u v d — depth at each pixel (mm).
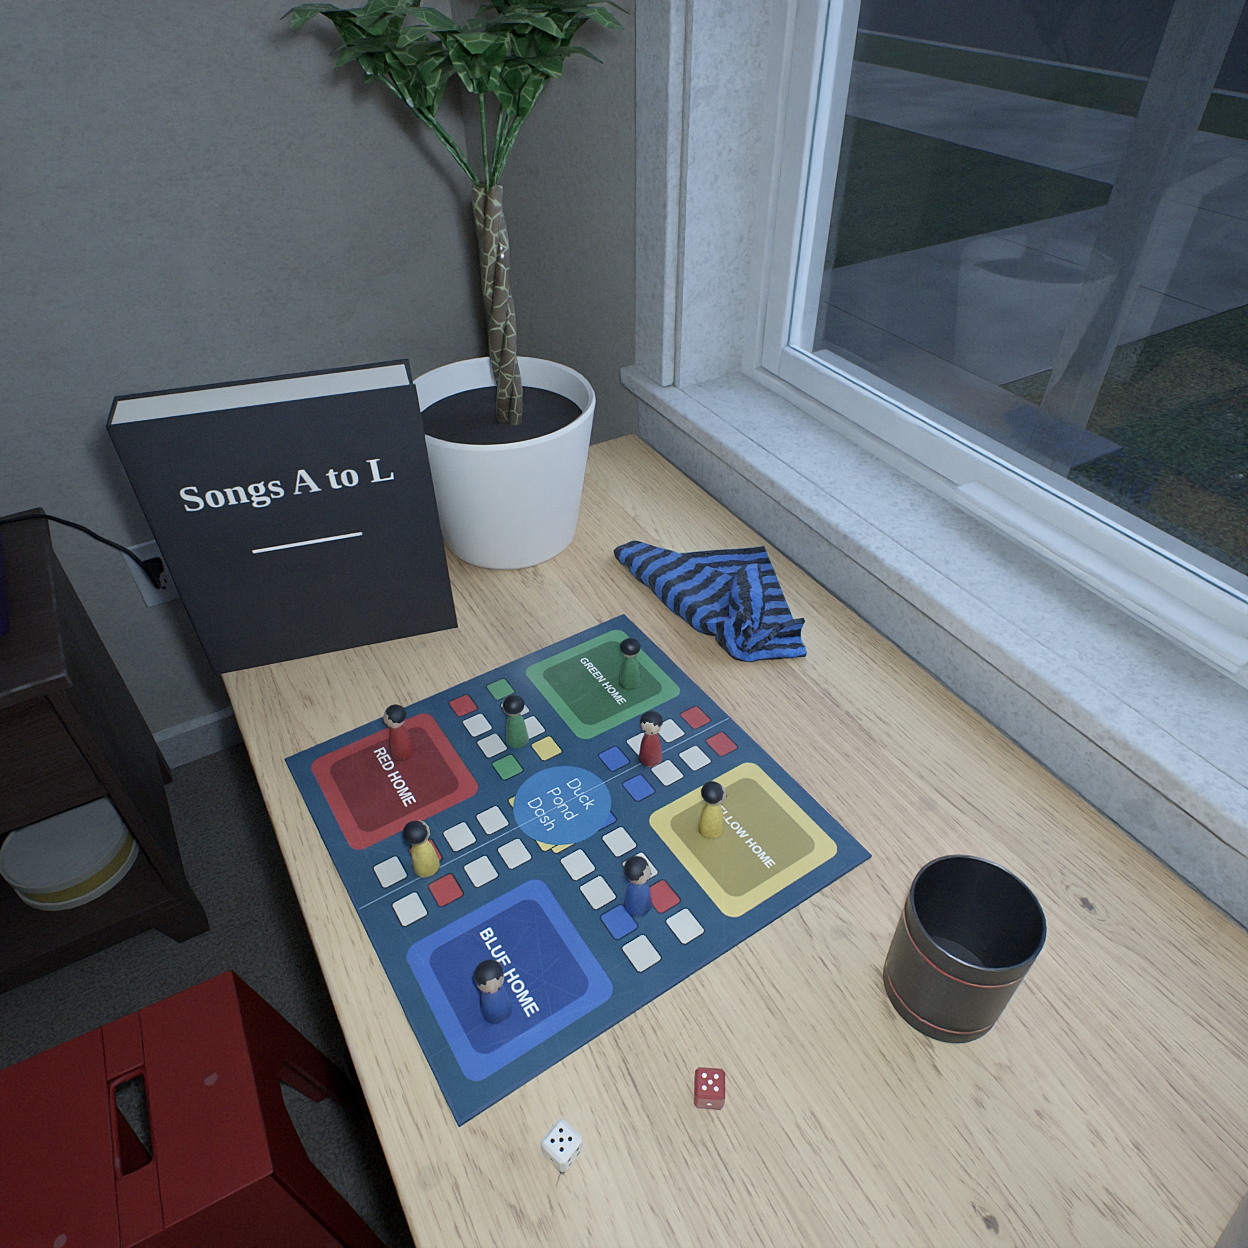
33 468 1211
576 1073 476
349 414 609
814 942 533
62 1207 709
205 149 1103
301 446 614
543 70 537
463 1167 442
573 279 1108
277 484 626
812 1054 483
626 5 825
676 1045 487
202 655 1511
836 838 587
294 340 1290
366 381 620
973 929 513
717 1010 502
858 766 638
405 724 668
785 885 560
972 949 522
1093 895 556
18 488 1215
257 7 1049
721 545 847
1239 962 522
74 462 1233
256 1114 761
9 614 1058
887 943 533
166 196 1110
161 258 1146
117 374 1197
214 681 1553
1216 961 522
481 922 542
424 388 805
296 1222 779
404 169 1234
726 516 885
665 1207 428
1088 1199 430
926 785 624
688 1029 494
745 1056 483
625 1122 458
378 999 508
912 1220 424
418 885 562
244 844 1473
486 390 837
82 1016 1253
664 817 601
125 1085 1181
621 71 867
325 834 592
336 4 1086
